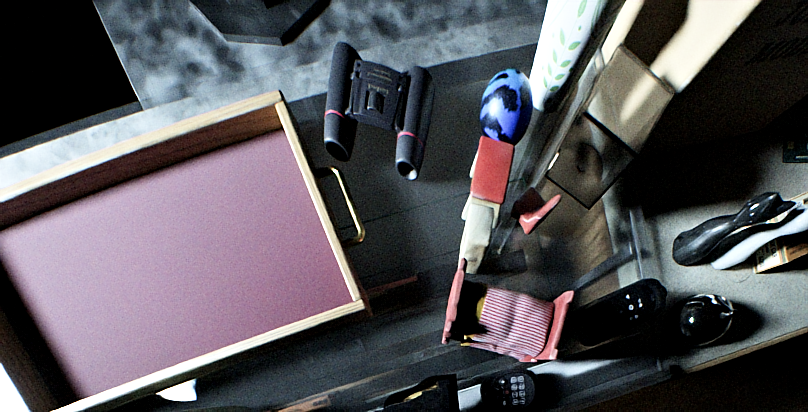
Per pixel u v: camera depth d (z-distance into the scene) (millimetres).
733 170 350
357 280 274
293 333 266
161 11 317
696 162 343
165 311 268
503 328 241
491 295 235
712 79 237
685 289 370
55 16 649
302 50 343
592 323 303
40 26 655
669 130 294
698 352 388
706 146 341
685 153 340
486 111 247
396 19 349
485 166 249
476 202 264
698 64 219
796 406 1520
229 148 252
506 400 320
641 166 336
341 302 286
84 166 222
